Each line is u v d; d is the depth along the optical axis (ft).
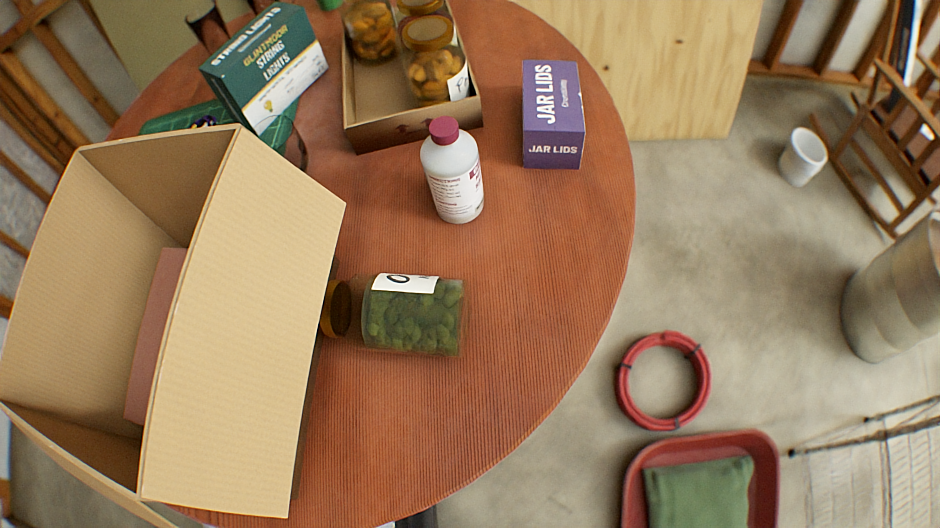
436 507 4.176
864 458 3.529
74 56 5.171
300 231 1.423
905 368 3.870
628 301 4.945
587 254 2.028
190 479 0.924
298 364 1.329
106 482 0.805
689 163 5.670
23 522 3.925
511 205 2.180
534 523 3.997
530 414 1.747
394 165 2.361
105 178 1.600
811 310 4.539
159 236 2.023
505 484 4.222
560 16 4.470
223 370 1.100
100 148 1.385
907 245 3.153
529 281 2.002
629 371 4.596
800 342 4.395
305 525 1.602
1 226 5.449
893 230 4.467
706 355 4.541
